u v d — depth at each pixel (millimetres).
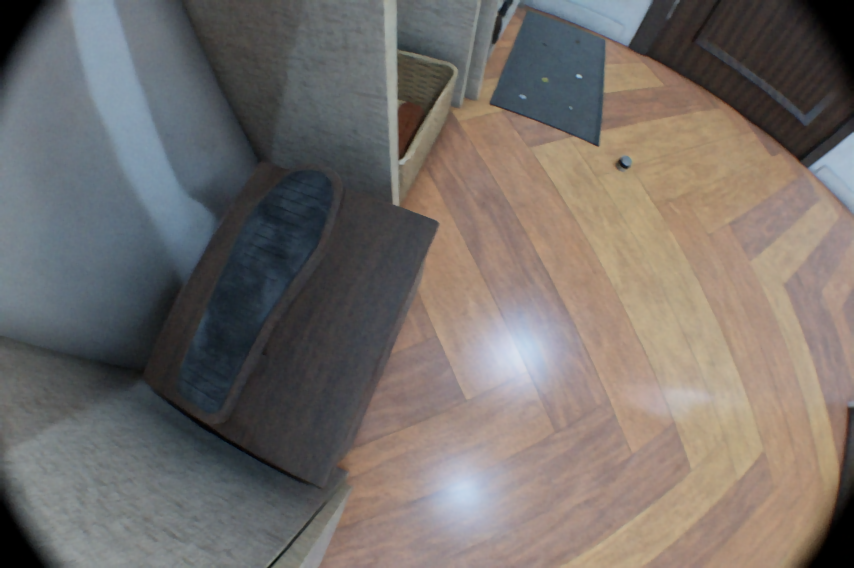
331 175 388
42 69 179
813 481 562
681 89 1008
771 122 955
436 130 774
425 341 665
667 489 580
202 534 190
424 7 613
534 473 592
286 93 427
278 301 338
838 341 717
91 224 325
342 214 448
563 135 856
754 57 789
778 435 615
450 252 726
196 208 524
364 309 410
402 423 613
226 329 322
